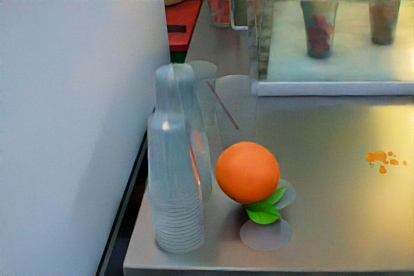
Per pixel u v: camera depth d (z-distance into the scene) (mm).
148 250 1100
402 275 1020
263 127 1366
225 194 1141
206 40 1706
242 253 1077
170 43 1989
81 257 1118
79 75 1111
